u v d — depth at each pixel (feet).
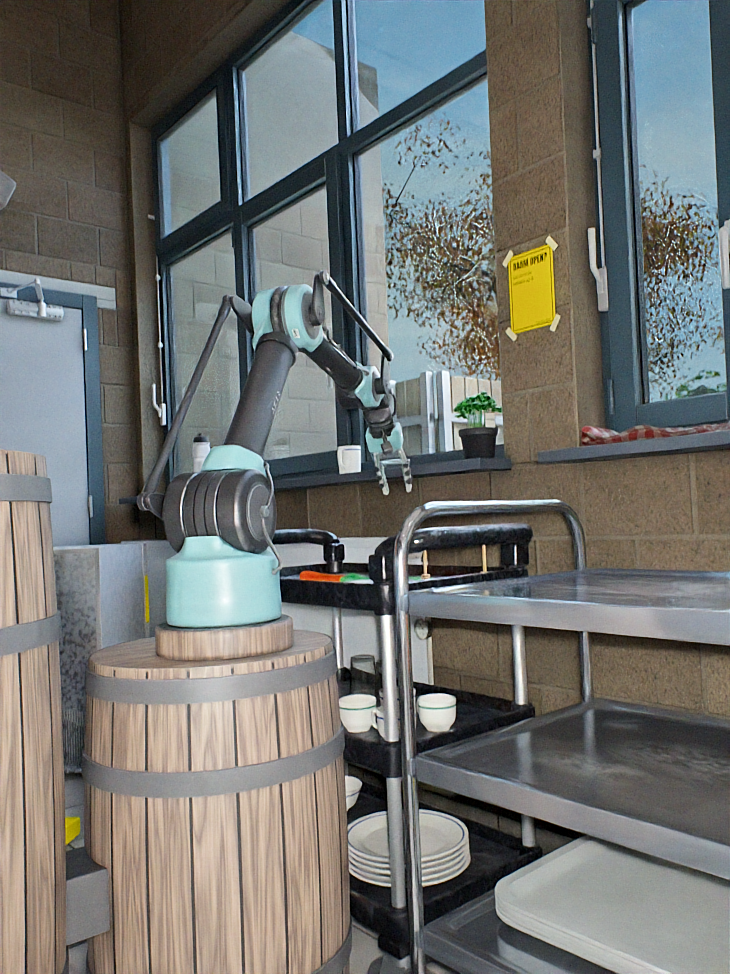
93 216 13.310
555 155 6.907
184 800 3.356
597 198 7.034
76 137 13.202
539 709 7.109
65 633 9.931
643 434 5.927
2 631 2.911
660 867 4.669
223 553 3.681
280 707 3.514
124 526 13.376
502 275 7.358
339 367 5.402
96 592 9.897
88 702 3.692
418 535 4.820
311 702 3.648
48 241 12.819
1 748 2.886
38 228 12.733
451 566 6.292
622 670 6.464
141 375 13.463
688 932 3.966
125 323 13.566
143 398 13.464
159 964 3.349
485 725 5.306
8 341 12.304
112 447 13.312
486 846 5.941
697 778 3.820
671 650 6.136
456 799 7.890
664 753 4.217
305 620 8.806
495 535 5.191
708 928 3.997
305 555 8.789
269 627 3.670
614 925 4.052
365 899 4.999
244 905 3.371
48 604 3.216
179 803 3.357
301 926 3.505
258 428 4.139
